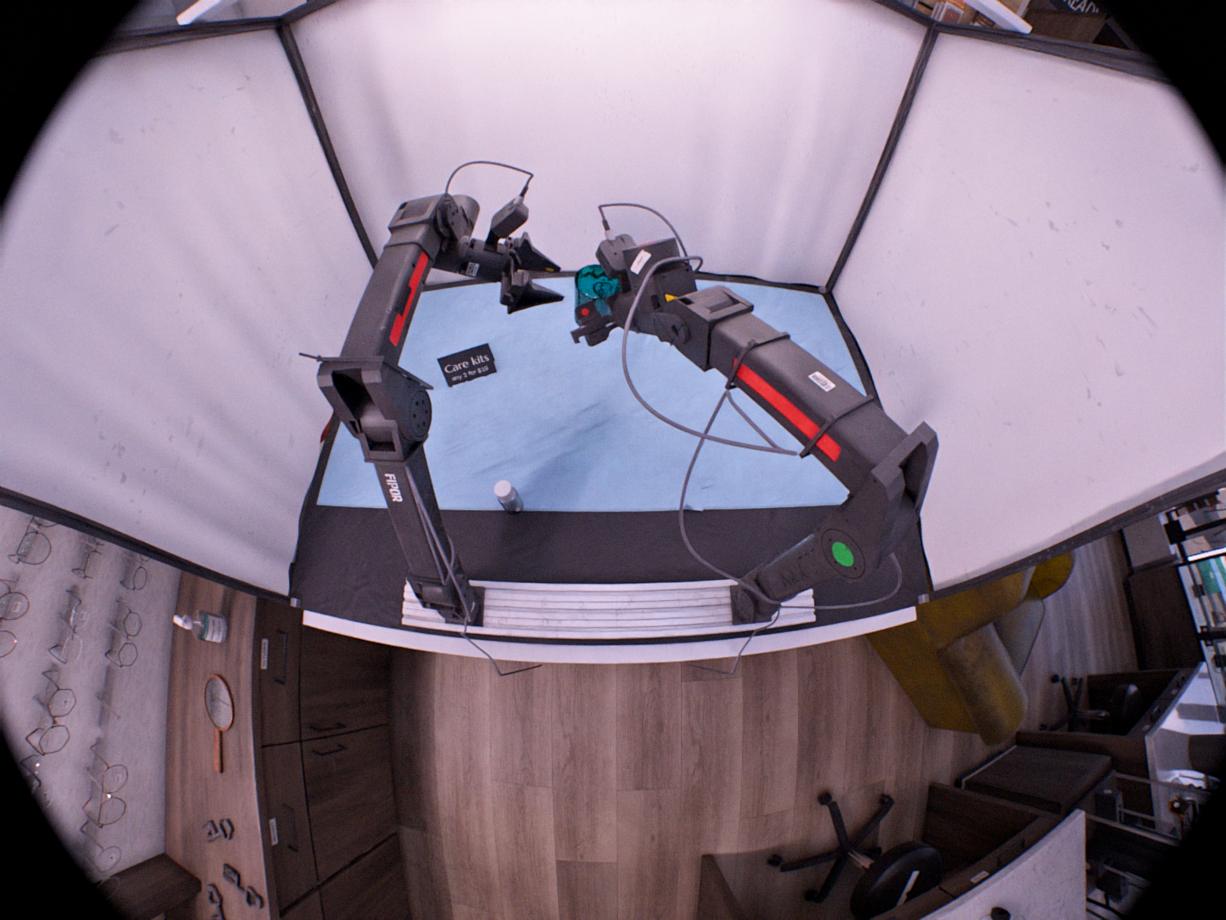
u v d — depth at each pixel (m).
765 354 0.293
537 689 1.211
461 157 0.656
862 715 1.139
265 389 0.551
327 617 0.593
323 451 0.751
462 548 0.672
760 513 0.716
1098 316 0.210
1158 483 0.147
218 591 0.534
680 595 0.619
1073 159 0.157
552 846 0.921
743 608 0.533
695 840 0.942
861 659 1.245
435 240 0.366
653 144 0.672
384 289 0.314
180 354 0.306
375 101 0.451
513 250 0.474
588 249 0.950
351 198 0.663
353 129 0.496
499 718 1.153
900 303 0.724
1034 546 0.372
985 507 0.500
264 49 0.203
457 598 0.509
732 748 1.118
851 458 0.245
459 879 0.794
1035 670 1.082
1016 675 0.624
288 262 0.545
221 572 0.412
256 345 0.503
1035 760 0.648
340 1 0.211
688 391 0.832
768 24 0.352
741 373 0.321
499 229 0.416
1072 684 0.964
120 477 0.207
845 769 1.037
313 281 0.645
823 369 0.278
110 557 0.307
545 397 0.817
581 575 0.660
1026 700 0.567
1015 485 0.423
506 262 0.461
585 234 0.904
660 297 0.378
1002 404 0.449
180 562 0.302
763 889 0.796
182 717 0.364
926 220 0.548
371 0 0.232
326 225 0.636
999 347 0.442
